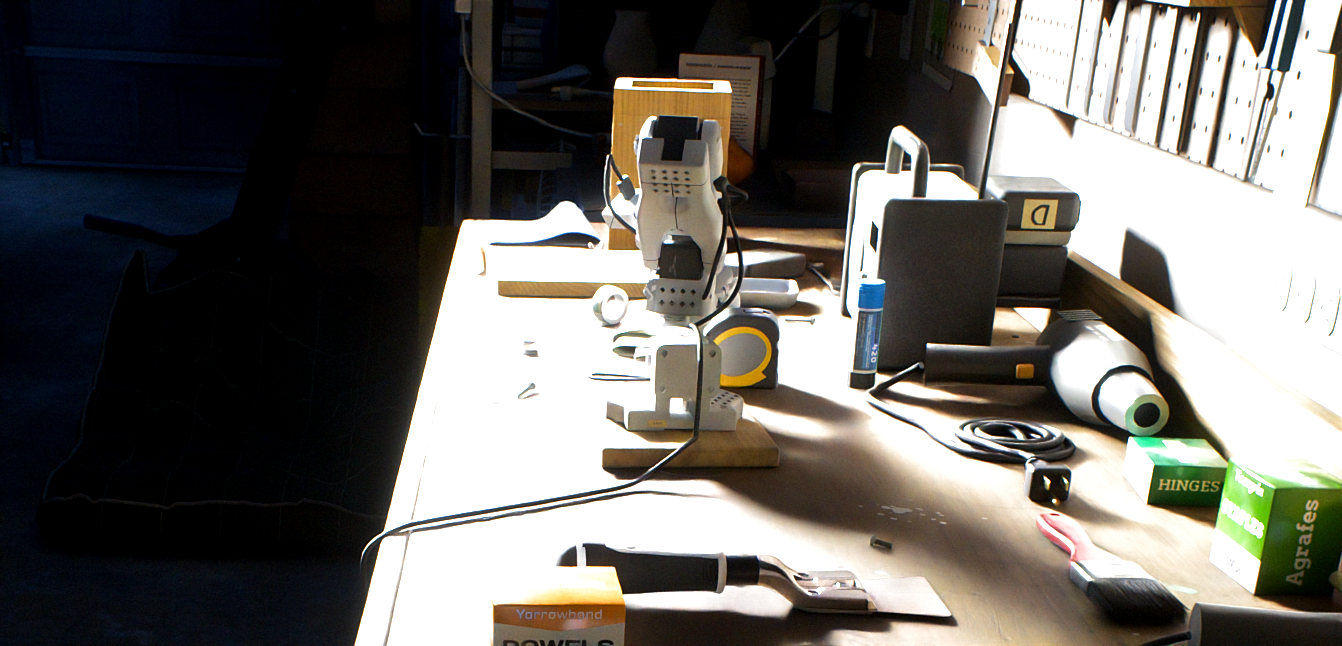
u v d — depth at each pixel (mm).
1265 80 1217
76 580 3646
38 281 6413
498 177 4380
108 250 7023
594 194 2525
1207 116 1396
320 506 3786
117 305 4437
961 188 1694
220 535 3776
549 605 923
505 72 3674
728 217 1362
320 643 3377
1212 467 1271
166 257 6940
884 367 1639
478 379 1569
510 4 3877
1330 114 1187
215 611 3512
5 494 4149
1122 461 1386
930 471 1348
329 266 5024
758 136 2770
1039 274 1679
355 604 3573
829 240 2306
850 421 1476
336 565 3781
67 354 5426
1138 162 1684
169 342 4314
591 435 1384
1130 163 1706
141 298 4467
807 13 3767
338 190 4945
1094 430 1470
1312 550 1106
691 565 1055
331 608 3548
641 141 1296
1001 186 1674
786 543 1181
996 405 1538
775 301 1881
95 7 8785
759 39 2830
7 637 3355
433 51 4979
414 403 3991
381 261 5021
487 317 1810
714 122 1303
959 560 1160
